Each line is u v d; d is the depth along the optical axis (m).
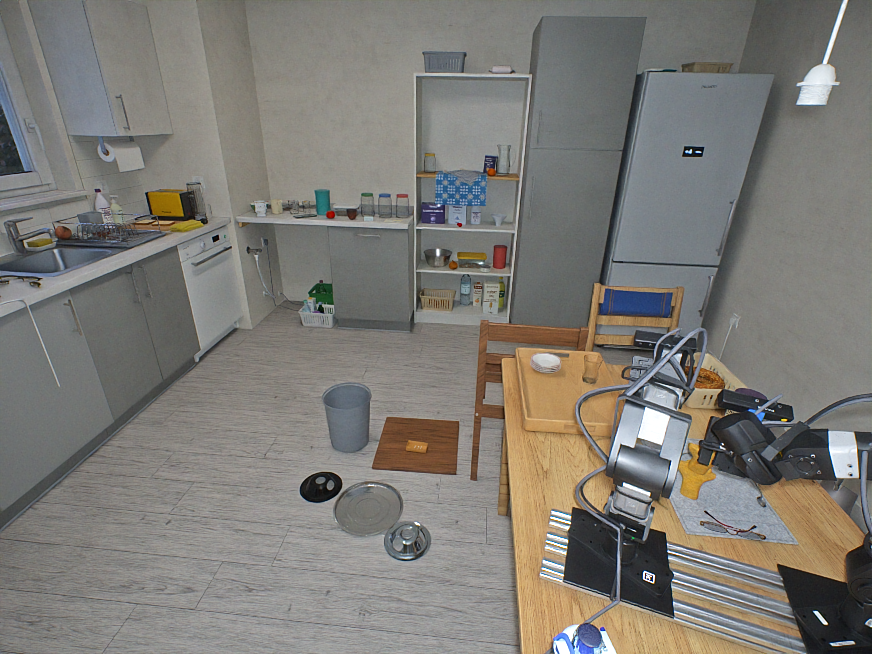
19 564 1.733
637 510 0.791
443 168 3.592
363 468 2.242
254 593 1.647
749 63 3.029
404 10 3.194
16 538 1.837
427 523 1.947
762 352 2.718
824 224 2.289
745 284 2.929
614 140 2.879
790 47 2.626
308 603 1.618
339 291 3.500
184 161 3.140
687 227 2.965
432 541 1.865
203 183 3.185
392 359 3.253
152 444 2.371
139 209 3.227
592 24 2.634
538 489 1.130
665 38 3.121
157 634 1.511
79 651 1.459
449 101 3.387
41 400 1.941
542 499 1.100
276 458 2.295
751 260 2.880
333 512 1.973
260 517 1.958
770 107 2.778
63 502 2.010
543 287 3.333
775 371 2.592
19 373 1.839
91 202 2.826
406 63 3.331
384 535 1.887
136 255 2.397
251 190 3.520
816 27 2.426
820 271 2.298
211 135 3.050
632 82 2.737
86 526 1.897
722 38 3.091
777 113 2.708
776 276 2.632
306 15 3.263
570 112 2.835
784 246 2.578
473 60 3.283
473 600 1.640
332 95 3.468
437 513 1.997
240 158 3.333
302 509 2.002
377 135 3.559
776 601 0.845
